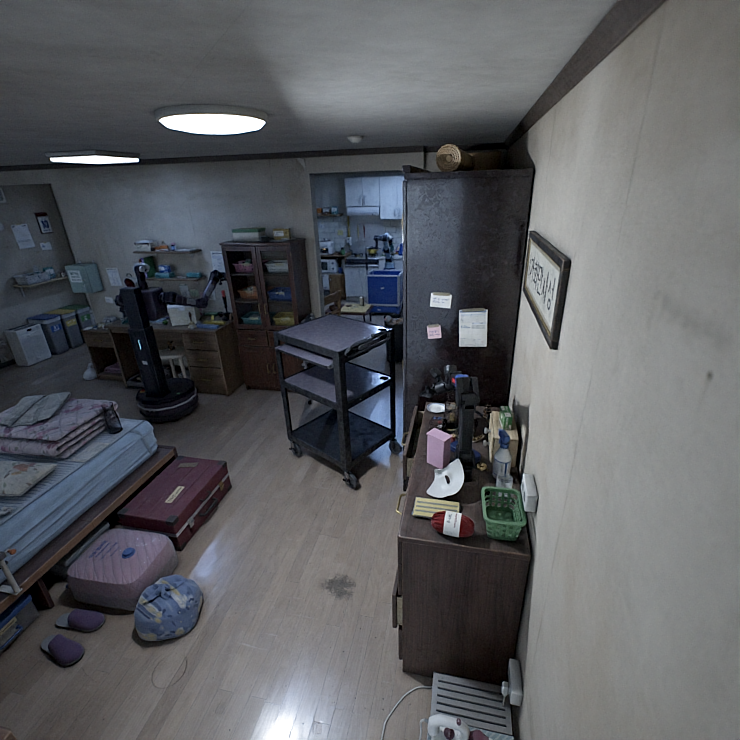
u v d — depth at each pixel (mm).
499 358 2253
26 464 2257
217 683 1796
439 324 2247
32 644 1975
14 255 5244
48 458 2456
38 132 2119
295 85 1311
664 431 572
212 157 3834
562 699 976
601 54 940
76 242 4548
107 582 2061
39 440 2412
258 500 2848
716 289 473
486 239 2023
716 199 484
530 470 1556
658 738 541
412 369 2389
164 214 4196
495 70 1205
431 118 2044
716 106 495
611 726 690
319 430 3292
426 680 1785
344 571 2303
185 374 4334
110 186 4197
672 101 606
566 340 1137
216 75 1171
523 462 1725
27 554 2075
